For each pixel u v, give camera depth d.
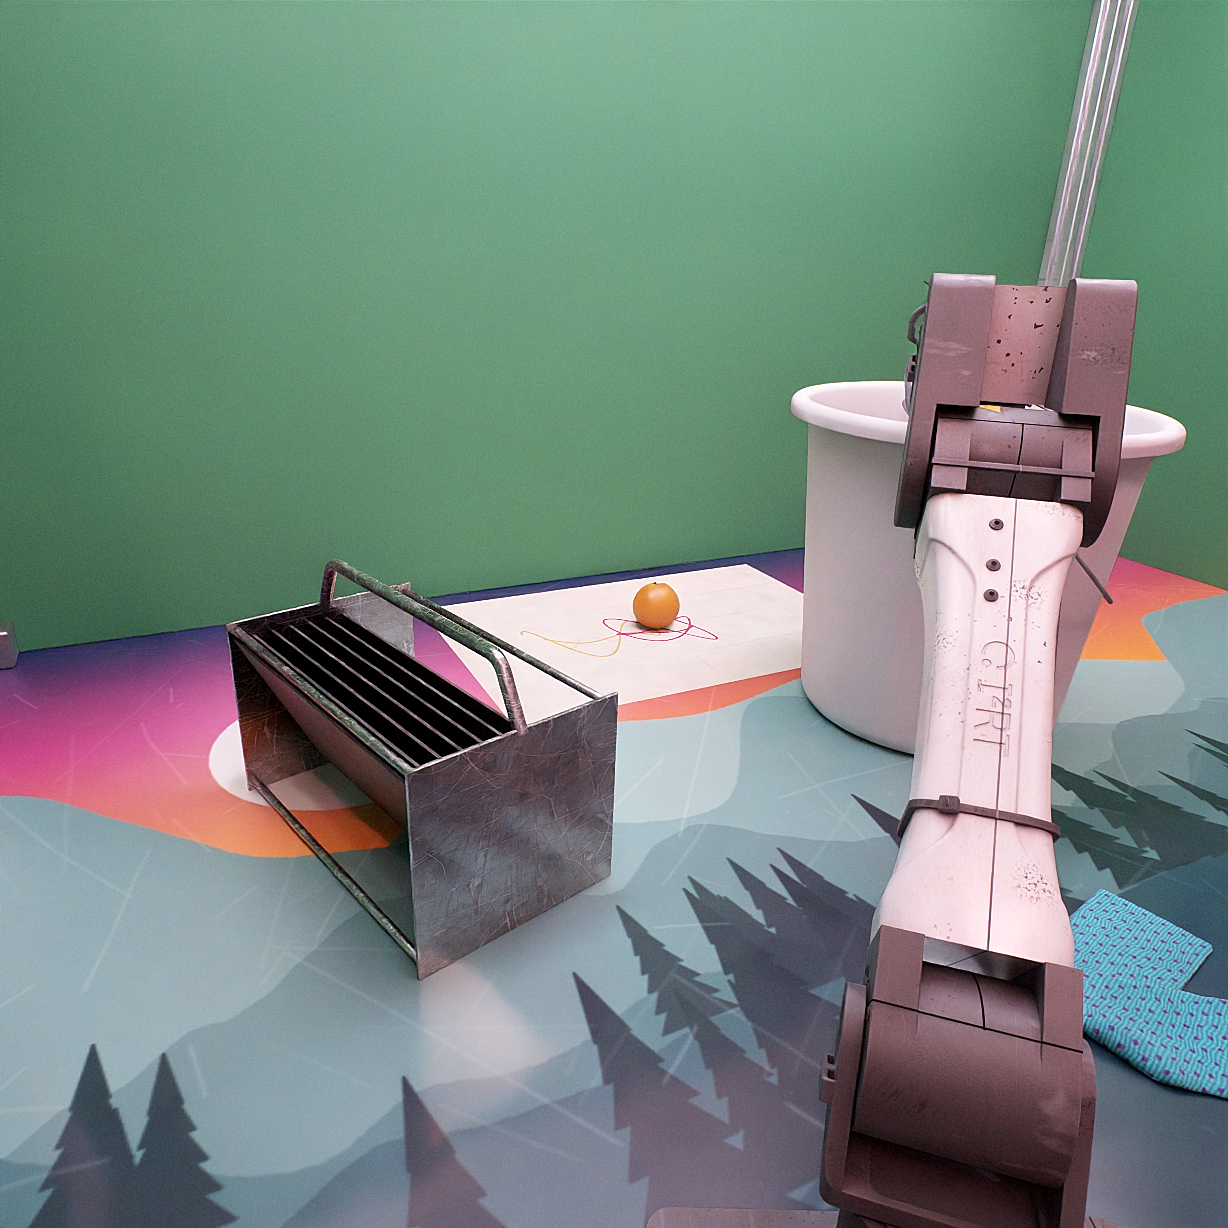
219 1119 0.410
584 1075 0.439
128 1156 0.392
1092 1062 0.297
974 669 0.356
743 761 0.723
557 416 1.037
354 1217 0.371
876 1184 0.310
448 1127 0.411
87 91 0.743
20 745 0.707
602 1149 0.403
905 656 0.699
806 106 1.044
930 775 0.343
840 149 1.084
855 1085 0.308
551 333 0.999
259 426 0.894
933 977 0.313
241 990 0.482
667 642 0.944
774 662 0.905
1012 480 0.401
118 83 0.750
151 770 0.680
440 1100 0.423
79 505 0.846
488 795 0.485
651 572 1.156
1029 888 0.314
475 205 0.914
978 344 0.412
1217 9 1.085
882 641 0.706
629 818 0.643
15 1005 0.467
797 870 0.595
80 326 0.797
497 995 0.485
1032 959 0.303
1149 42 1.160
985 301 0.415
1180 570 1.219
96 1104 0.415
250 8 0.773
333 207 0.856
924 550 0.408
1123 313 0.399
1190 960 0.523
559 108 0.919
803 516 1.261
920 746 0.368
